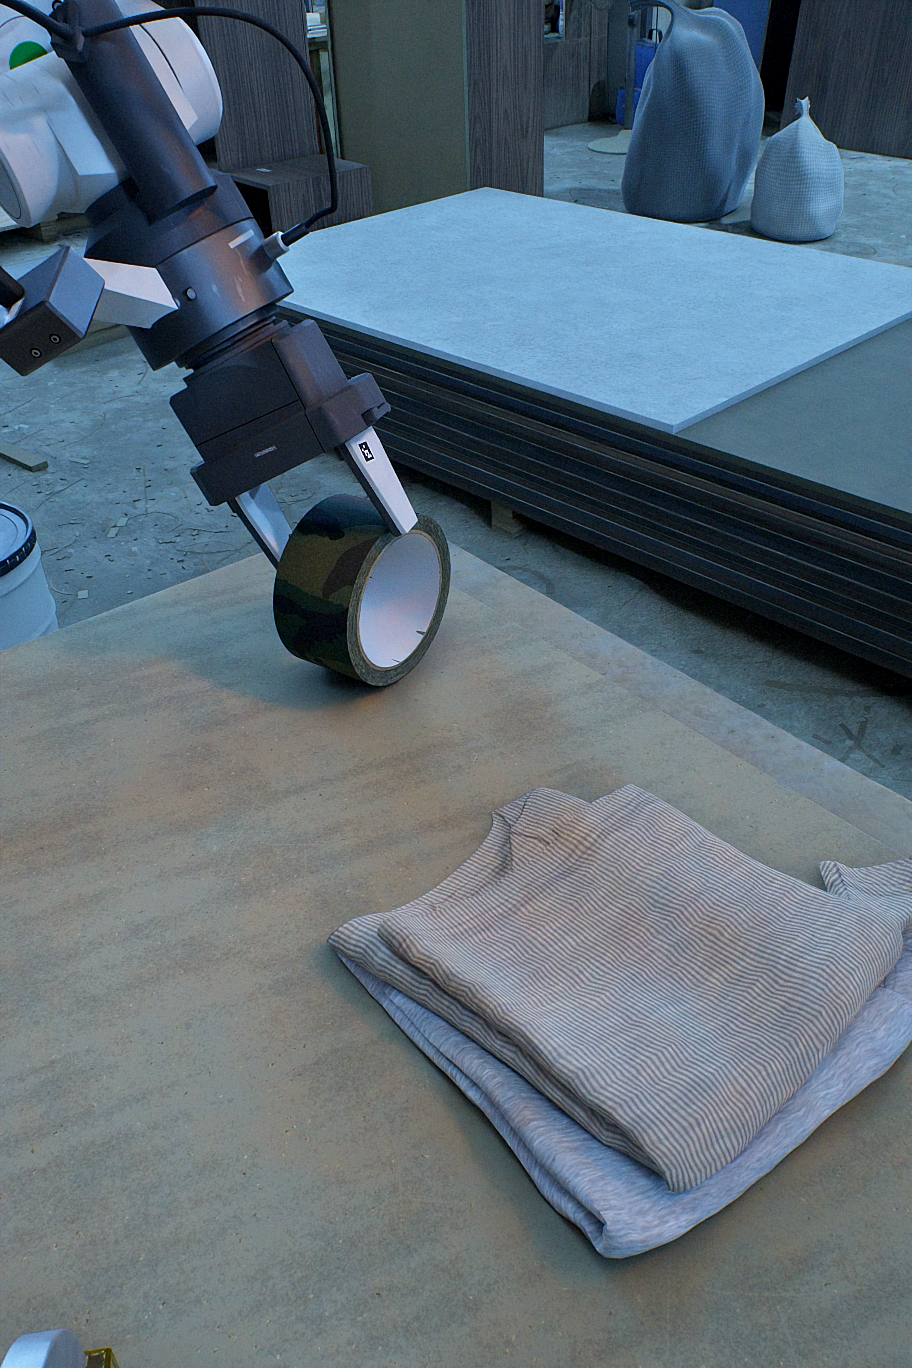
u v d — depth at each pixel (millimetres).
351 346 2814
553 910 524
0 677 731
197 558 2725
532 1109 440
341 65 4820
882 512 1950
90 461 3203
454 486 2994
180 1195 438
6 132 542
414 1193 435
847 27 6020
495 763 643
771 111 6783
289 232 596
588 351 2550
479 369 2523
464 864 576
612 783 626
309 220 591
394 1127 459
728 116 4841
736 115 4860
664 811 575
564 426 2415
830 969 472
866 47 5975
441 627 761
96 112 539
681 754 644
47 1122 466
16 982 526
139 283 557
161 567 2696
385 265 3167
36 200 563
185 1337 395
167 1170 447
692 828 565
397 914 530
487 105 4507
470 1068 459
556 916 521
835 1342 386
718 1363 382
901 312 2691
